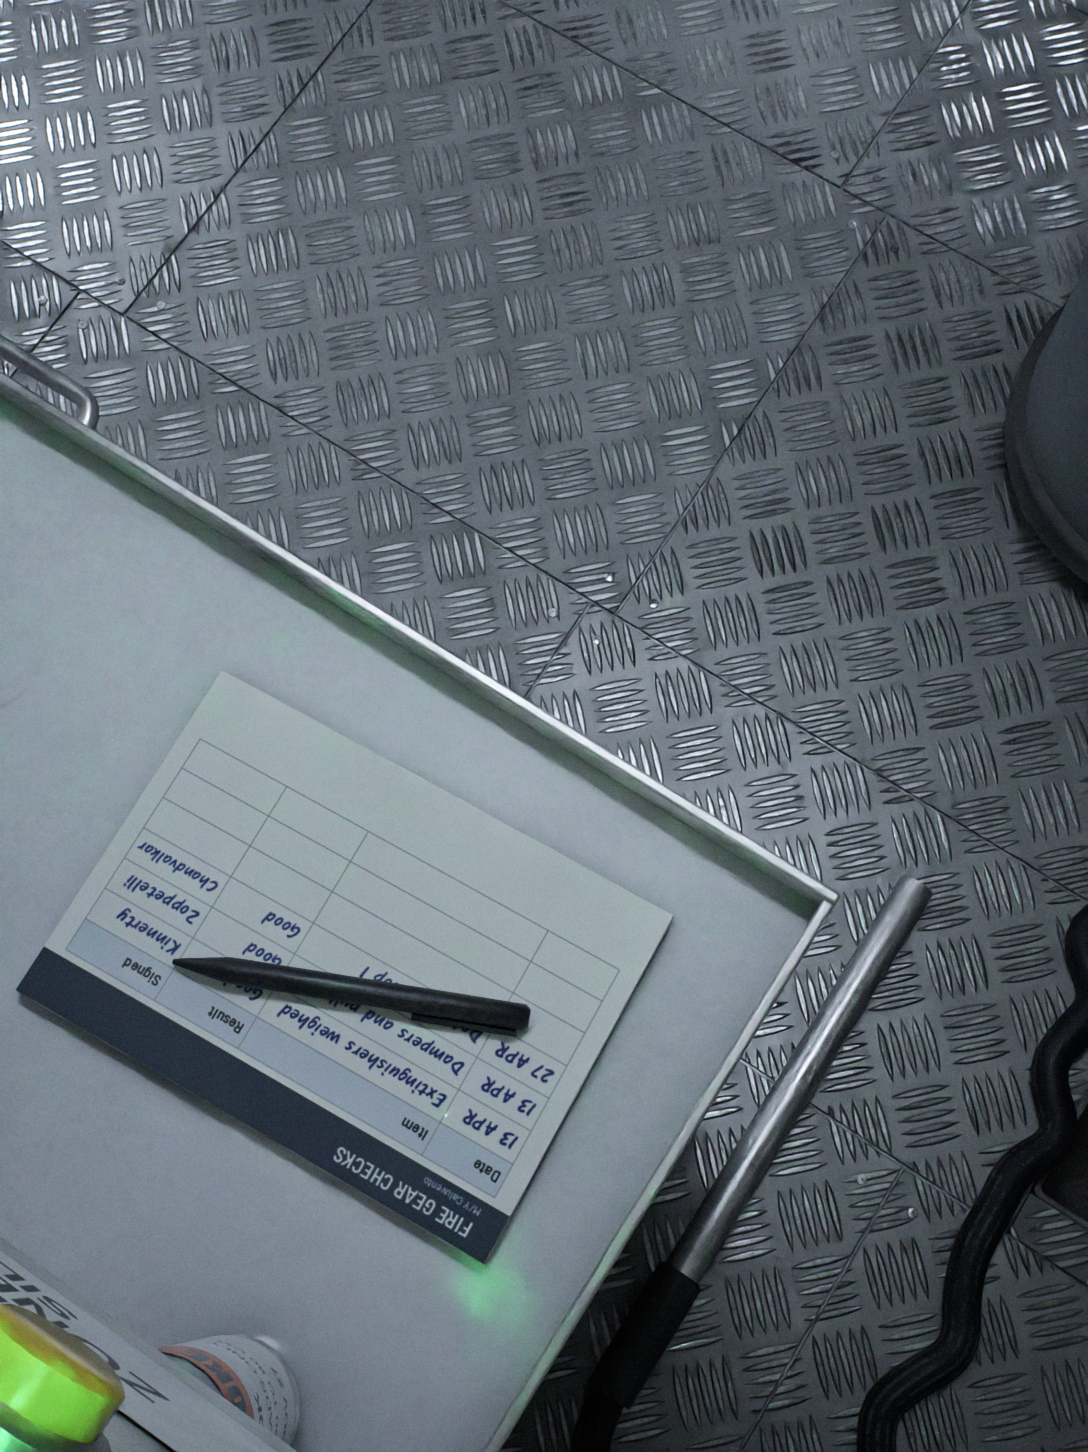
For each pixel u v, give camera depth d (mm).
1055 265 1846
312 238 1869
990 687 1721
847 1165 1599
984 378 1812
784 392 1812
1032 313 1832
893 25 1929
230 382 1829
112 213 1881
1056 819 1684
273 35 1938
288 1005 715
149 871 731
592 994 714
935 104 1902
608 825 742
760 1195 1593
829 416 1803
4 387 781
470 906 725
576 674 1732
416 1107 703
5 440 795
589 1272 693
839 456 1791
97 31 1943
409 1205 693
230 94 1919
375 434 1806
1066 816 1685
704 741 1711
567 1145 706
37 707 760
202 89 1921
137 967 720
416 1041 710
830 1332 1560
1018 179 1875
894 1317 1563
